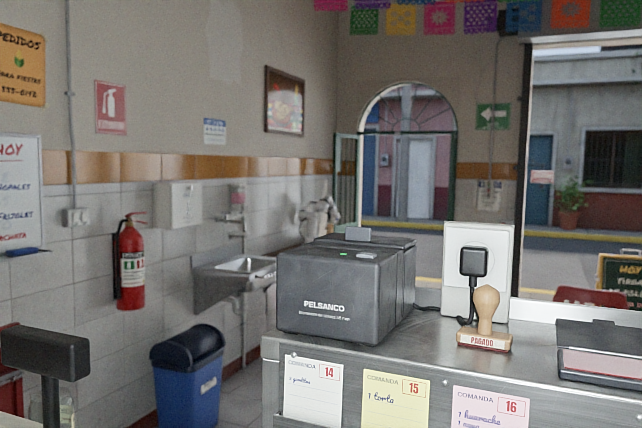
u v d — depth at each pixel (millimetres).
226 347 3606
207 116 3266
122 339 2691
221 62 3371
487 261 685
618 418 492
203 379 2802
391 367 579
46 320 2267
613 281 4331
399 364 575
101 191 2508
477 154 4750
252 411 3165
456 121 4822
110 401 2639
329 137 5116
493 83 4642
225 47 3403
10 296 2106
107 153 2529
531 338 655
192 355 2725
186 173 3095
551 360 582
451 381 553
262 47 3837
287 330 647
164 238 2947
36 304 2217
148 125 2788
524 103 4477
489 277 704
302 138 4552
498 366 562
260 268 3522
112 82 2542
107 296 2580
